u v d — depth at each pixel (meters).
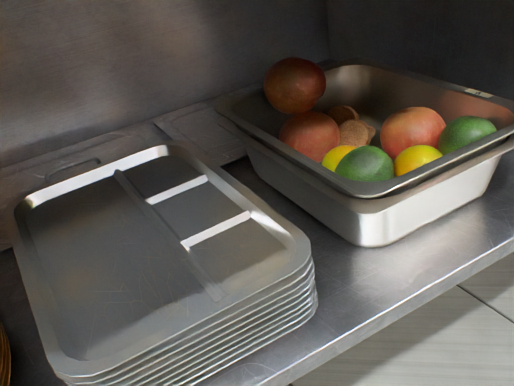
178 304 0.407
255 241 0.458
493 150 0.513
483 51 0.748
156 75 0.908
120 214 0.533
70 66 0.822
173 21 0.870
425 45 0.840
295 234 0.436
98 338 0.390
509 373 0.580
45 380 0.459
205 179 0.561
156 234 0.492
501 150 0.511
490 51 0.737
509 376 0.576
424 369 0.599
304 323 0.473
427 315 0.667
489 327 0.637
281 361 0.440
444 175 0.487
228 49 0.955
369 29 0.940
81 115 0.877
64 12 0.774
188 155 0.601
